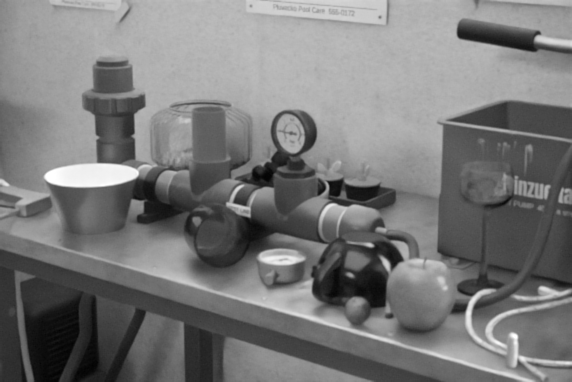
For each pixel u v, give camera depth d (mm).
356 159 2025
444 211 1599
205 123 1683
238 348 2298
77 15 2392
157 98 2297
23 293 2297
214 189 1697
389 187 1994
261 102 2133
